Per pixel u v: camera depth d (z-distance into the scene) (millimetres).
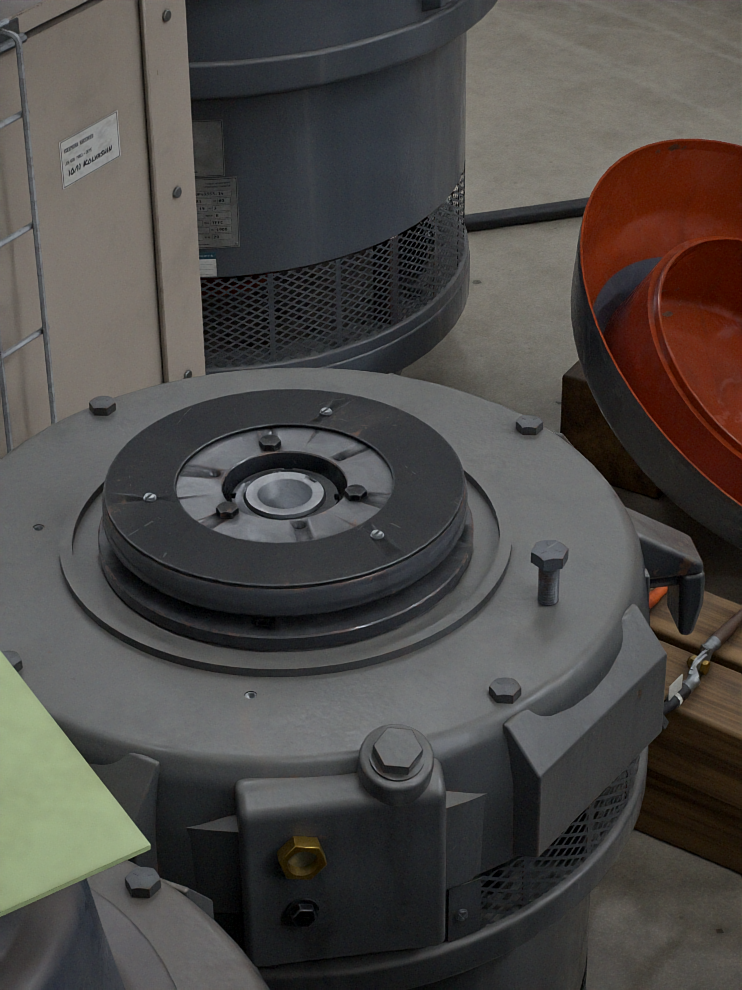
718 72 4051
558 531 1839
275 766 1618
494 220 3574
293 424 1871
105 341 2527
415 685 1683
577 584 1781
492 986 1830
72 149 2383
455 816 1650
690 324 3002
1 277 2352
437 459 1827
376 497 1791
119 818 1222
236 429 1865
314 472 1839
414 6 2738
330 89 2772
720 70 4058
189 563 1717
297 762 1619
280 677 1692
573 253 3520
